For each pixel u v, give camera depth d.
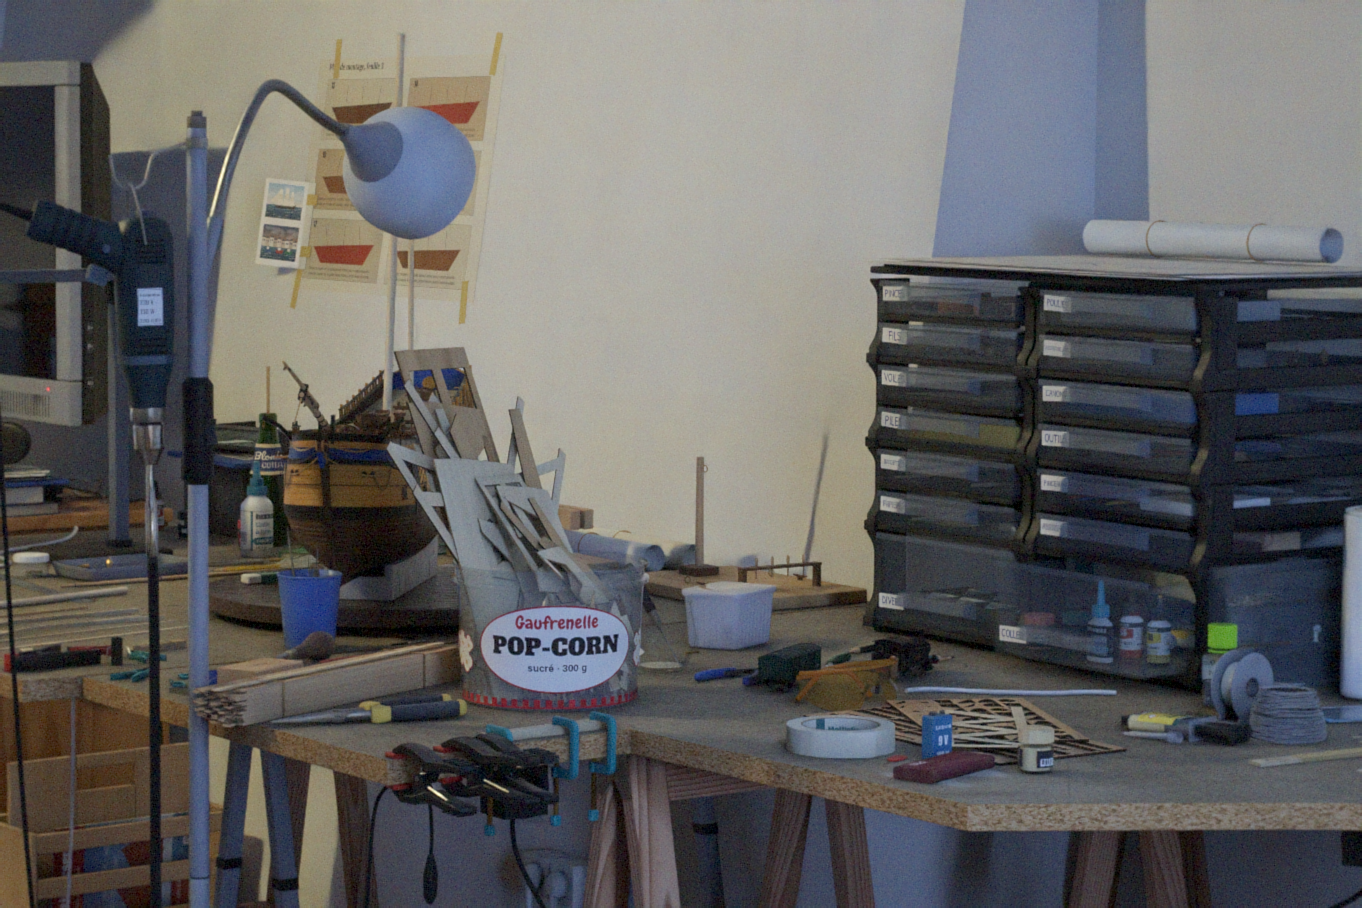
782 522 4.737
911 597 4.198
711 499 4.877
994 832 4.676
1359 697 3.726
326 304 5.831
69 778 5.667
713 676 3.847
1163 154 4.577
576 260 5.222
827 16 4.775
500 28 5.470
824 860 4.585
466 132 5.519
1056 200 4.653
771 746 3.421
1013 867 4.701
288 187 5.930
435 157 3.785
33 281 4.778
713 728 3.525
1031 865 4.719
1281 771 3.304
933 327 4.545
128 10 6.570
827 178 4.736
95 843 5.598
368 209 3.808
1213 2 4.488
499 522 3.726
